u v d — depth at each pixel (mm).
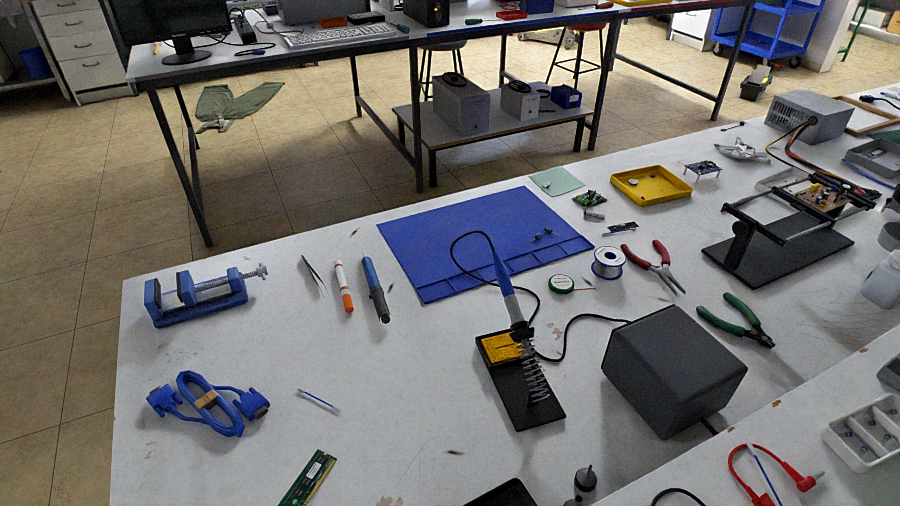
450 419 647
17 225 2354
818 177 922
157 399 653
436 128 2547
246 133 3126
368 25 2048
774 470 434
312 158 2850
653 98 3545
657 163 1184
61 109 3519
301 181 2648
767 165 1178
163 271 883
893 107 1480
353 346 745
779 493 417
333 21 2162
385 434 630
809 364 708
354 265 893
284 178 2675
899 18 4736
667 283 836
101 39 3371
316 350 739
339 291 840
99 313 1880
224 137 3085
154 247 2206
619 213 1018
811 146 1260
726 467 438
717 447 453
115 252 2179
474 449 613
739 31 2888
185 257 2148
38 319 1853
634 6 2405
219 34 2010
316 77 3922
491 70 4014
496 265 674
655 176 1130
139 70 1710
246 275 829
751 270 856
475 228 976
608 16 2414
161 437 625
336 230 977
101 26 3328
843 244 913
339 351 738
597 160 1196
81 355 1715
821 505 407
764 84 3458
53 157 2918
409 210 1030
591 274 870
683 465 440
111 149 2984
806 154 1225
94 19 3287
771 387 678
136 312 802
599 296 826
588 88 3695
